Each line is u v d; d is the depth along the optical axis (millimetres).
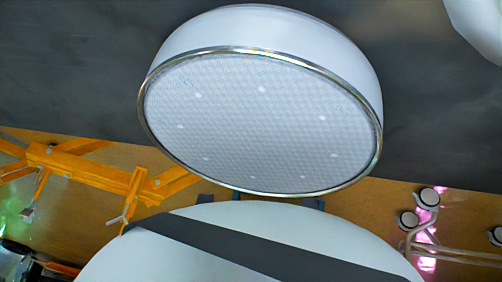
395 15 160
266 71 152
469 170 242
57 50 216
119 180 1442
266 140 193
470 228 2270
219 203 76
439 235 2421
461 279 3014
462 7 63
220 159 217
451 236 2403
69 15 193
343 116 167
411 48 173
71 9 189
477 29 66
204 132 197
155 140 212
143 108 191
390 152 241
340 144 184
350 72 155
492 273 2807
